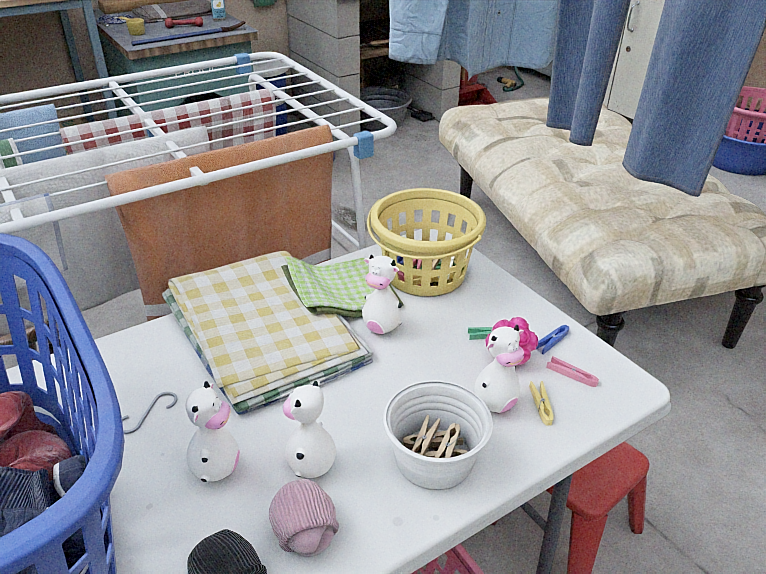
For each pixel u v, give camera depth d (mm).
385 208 1146
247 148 1148
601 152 2309
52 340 790
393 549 741
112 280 1253
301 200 1251
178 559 727
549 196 2063
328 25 3059
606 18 1281
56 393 856
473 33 1481
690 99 1202
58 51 2890
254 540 747
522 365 986
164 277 1155
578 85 1450
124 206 1055
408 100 3543
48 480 708
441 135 2651
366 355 971
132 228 1083
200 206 1144
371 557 732
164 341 1015
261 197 1209
